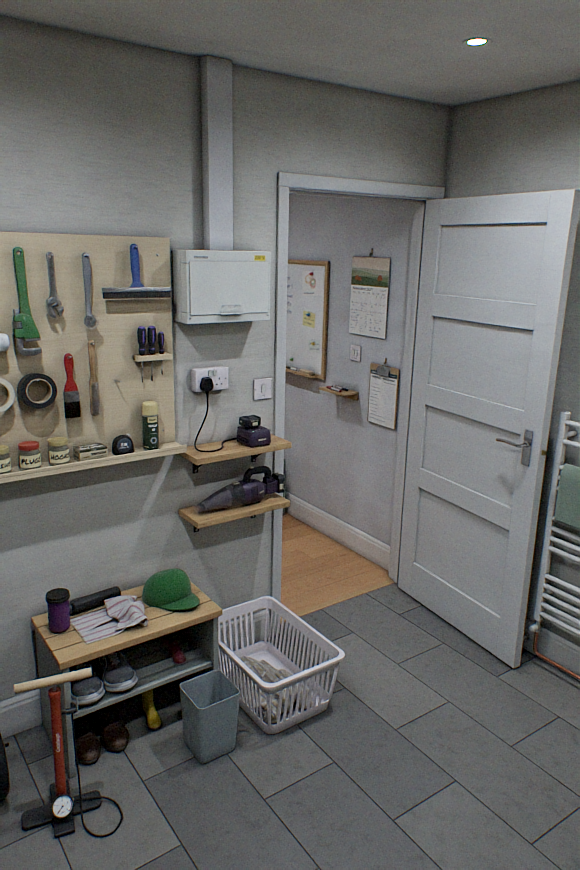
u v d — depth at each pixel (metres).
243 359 2.767
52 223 2.224
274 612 3.174
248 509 2.763
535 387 2.709
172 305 2.532
